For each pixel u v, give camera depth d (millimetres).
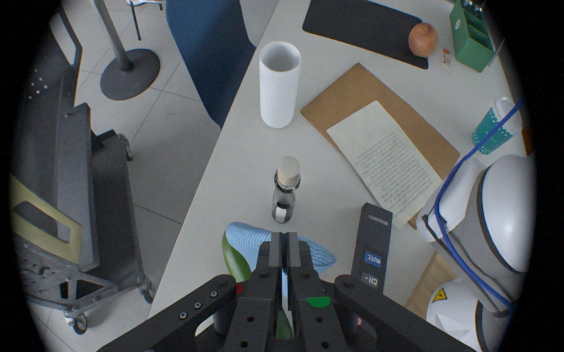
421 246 387
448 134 485
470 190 193
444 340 67
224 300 94
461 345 64
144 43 1673
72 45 1686
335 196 417
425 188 425
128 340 71
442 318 300
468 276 207
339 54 566
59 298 755
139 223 1143
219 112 841
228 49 851
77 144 890
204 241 378
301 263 121
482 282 182
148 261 1074
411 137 470
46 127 737
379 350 80
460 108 519
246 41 964
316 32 594
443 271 355
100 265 935
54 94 799
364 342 93
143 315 982
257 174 429
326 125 472
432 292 342
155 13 1830
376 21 632
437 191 257
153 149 1311
